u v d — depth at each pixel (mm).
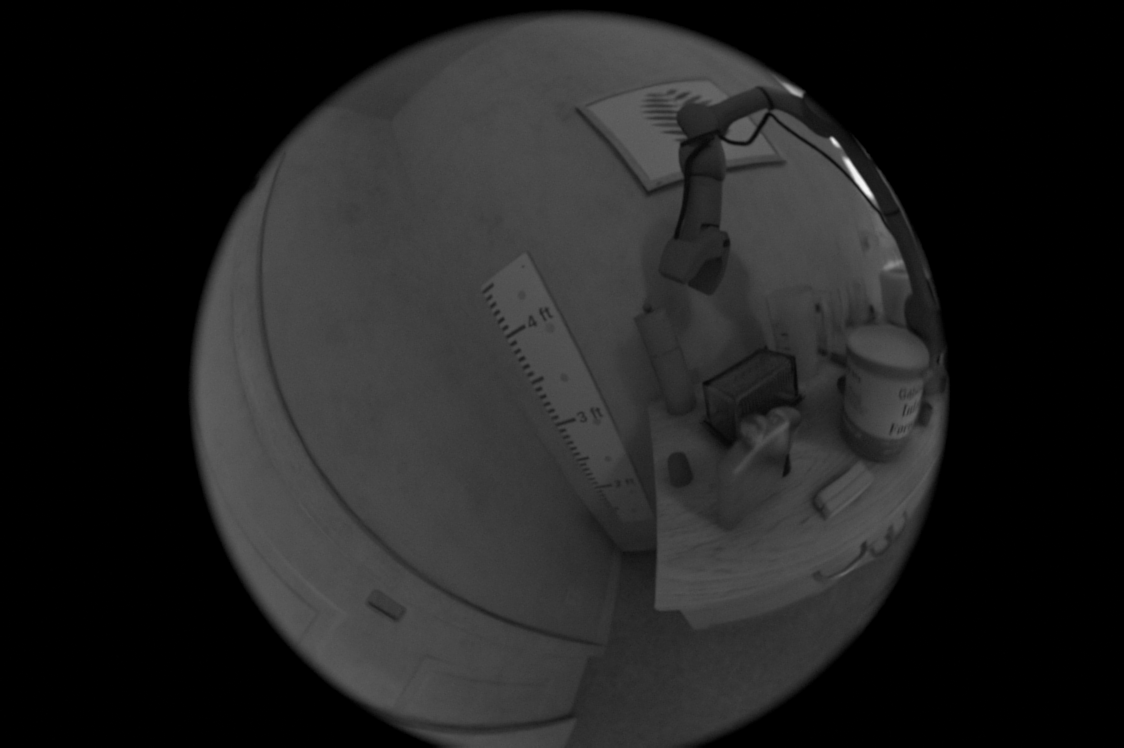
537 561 463
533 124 268
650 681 235
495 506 439
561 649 320
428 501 306
